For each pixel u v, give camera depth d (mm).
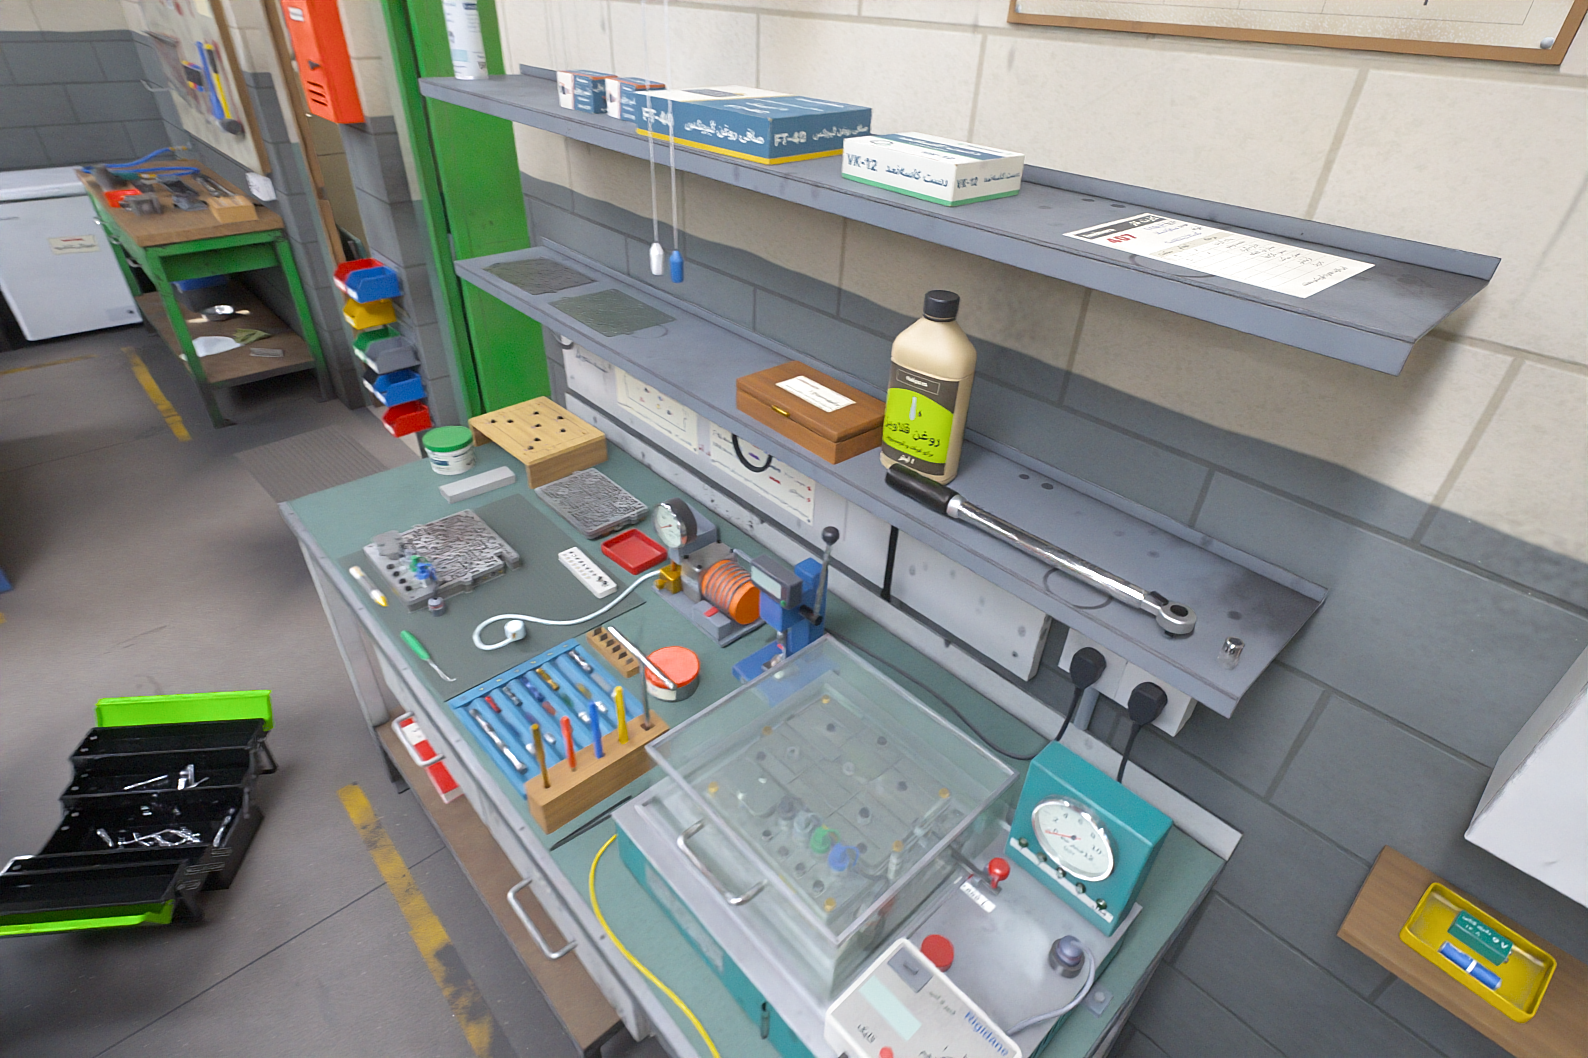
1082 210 816
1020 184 911
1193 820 1107
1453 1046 962
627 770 1144
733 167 971
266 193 3522
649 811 1006
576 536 1657
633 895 1020
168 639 2612
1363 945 835
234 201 3521
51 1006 1699
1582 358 664
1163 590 860
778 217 1294
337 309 3736
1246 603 846
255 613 2730
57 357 4355
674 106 1022
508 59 1721
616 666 1344
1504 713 798
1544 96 627
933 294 924
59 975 1751
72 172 4461
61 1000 1709
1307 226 739
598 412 1989
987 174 818
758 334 1378
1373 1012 1024
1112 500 991
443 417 2991
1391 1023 1011
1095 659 1061
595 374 1880
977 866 960
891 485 999
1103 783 858
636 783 1160
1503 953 806
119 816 2025
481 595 1487
